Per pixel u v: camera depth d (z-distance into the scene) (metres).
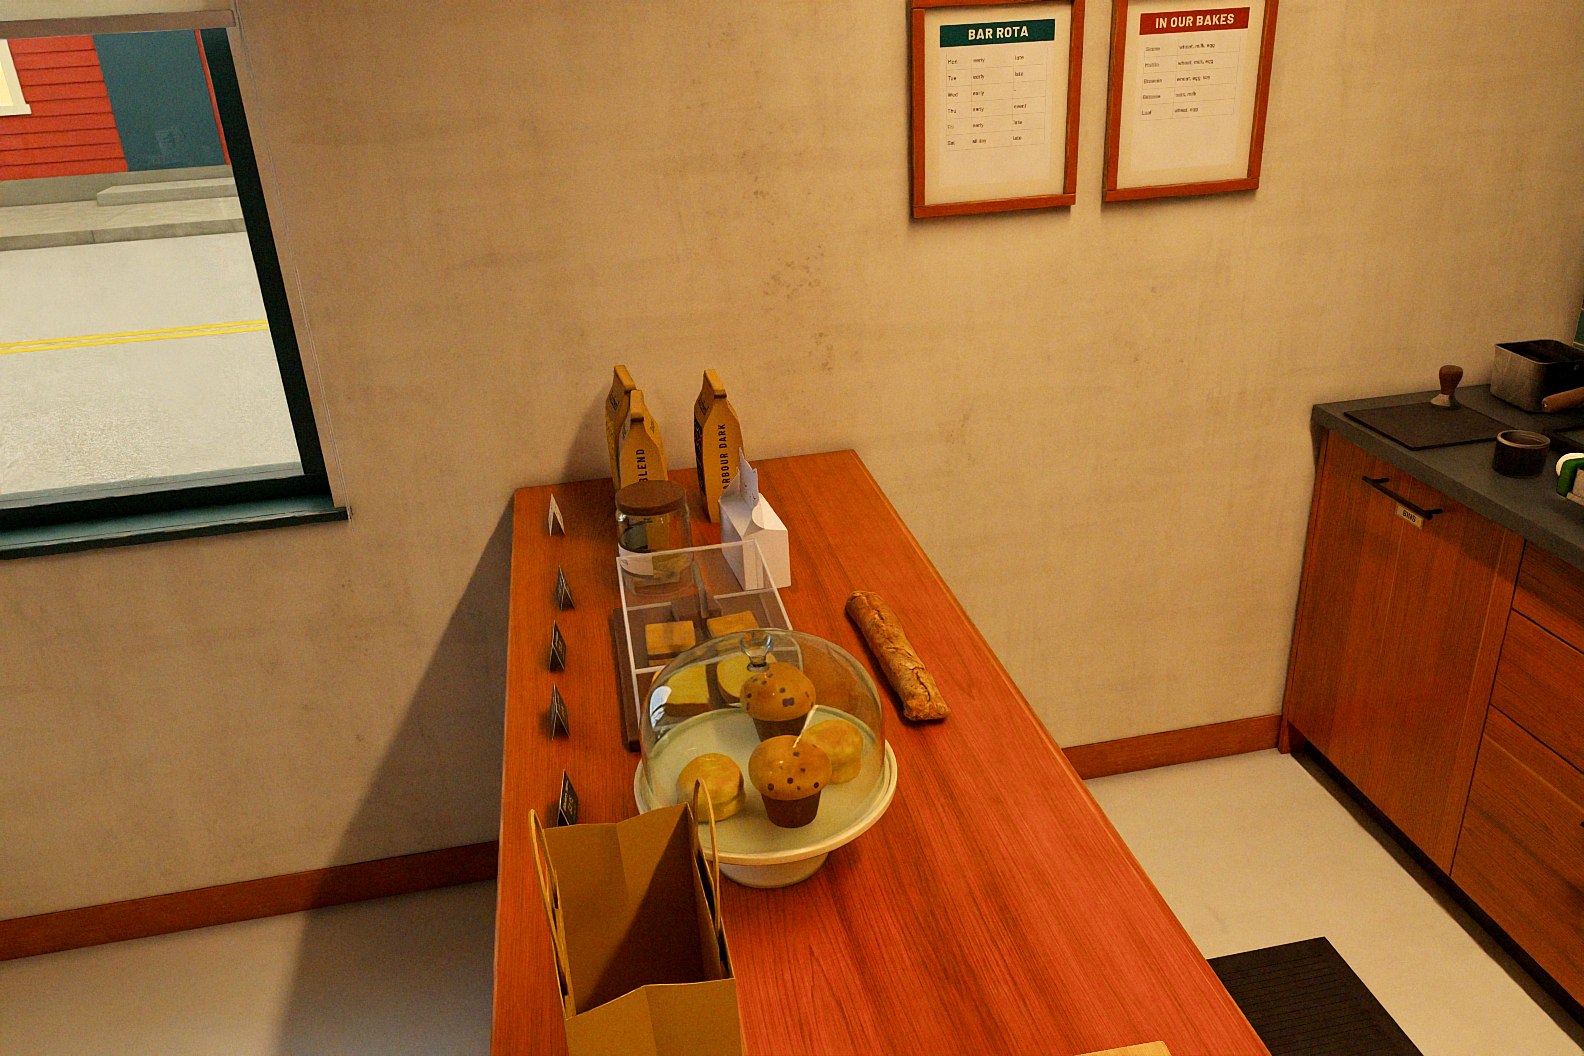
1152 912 1.204
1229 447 2.596
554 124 2.067
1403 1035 2.165
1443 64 2.342
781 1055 1.066
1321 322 2.518
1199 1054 1.046
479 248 2.124
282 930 2.546
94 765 2.373
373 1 1.938
